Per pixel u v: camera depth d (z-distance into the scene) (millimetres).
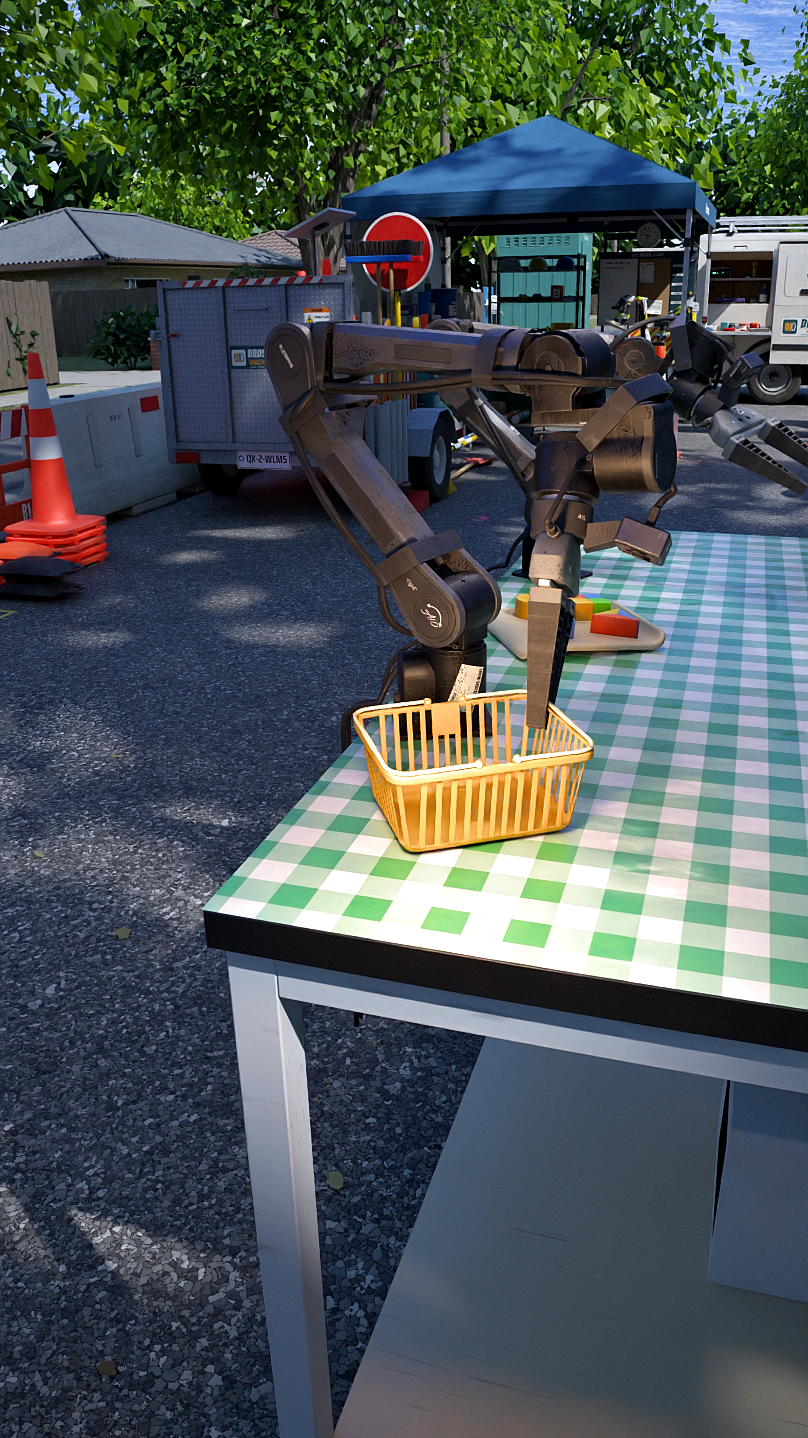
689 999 653
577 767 833
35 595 4789
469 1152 1371
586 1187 1311
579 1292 1167
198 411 6317
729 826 851
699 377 1440
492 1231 1251
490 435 1511
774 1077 667
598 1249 1222
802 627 1349
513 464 1513
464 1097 1468
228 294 5987
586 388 861
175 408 6359
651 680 1174
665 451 856
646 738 1022
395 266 6106
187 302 6085
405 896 763
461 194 8674
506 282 13994
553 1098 1462
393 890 771
